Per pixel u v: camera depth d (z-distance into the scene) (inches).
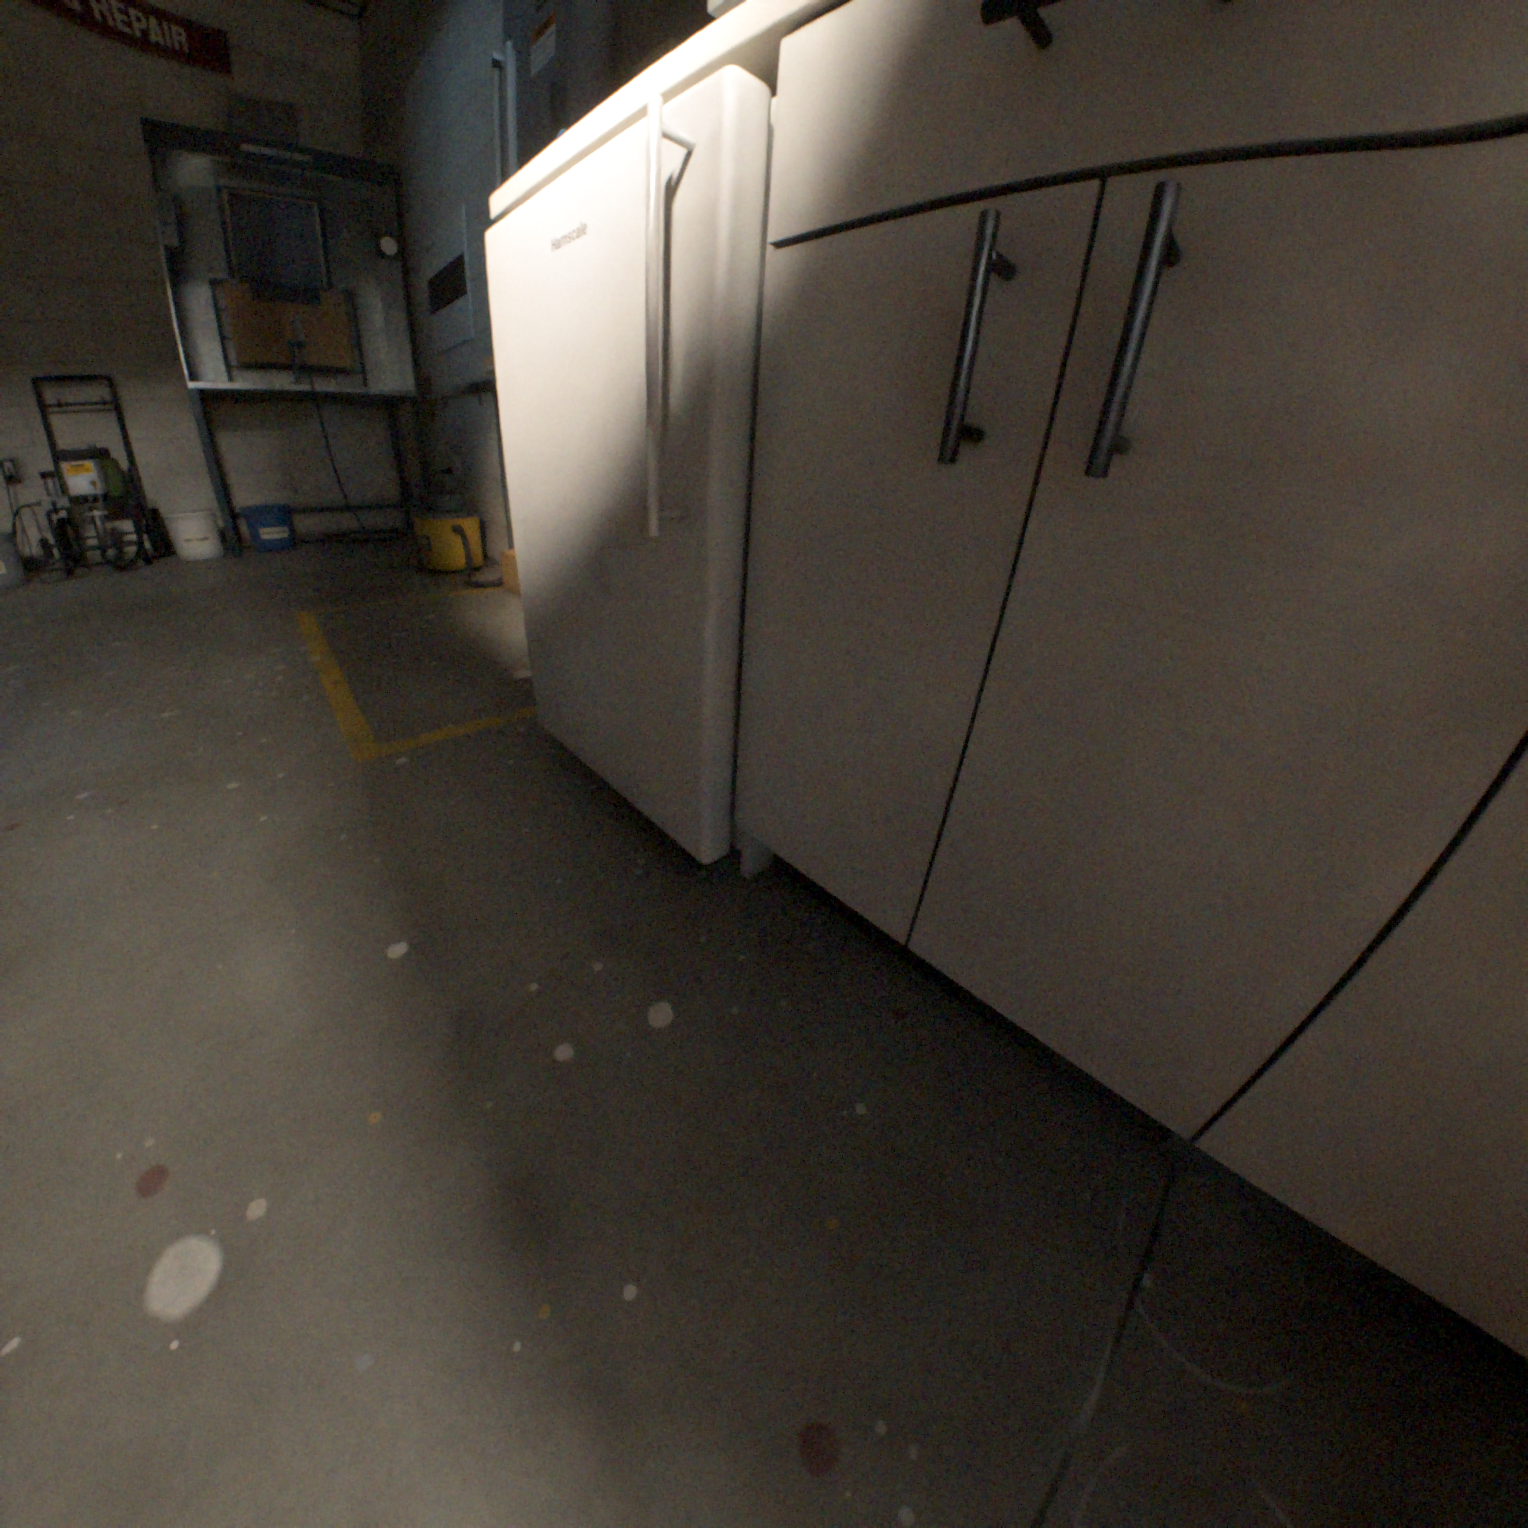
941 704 16.86
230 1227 13.27
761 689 22.99
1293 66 7.22
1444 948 9.38
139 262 84.91
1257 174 8.23
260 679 48.05
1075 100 9.73
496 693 49.04
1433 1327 12.03
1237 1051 13.01
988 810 16.70
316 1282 12.63
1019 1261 14.83
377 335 116.05
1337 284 8.04
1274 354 9.06
